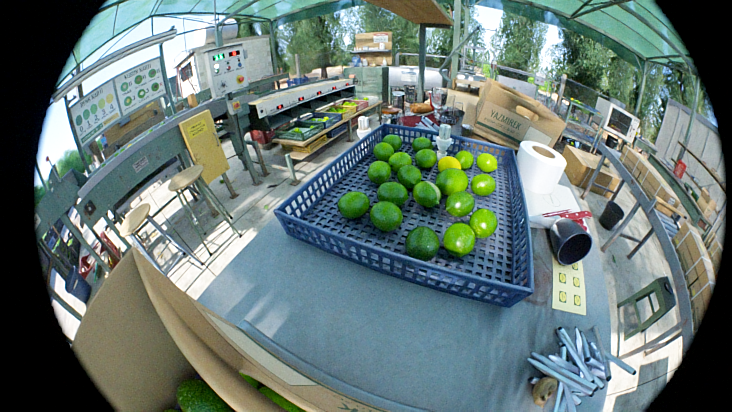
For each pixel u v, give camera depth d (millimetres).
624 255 1045
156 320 80
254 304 280
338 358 226
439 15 579
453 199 403
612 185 1612
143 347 59
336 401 95
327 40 6526
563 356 160
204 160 1293
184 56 2968
